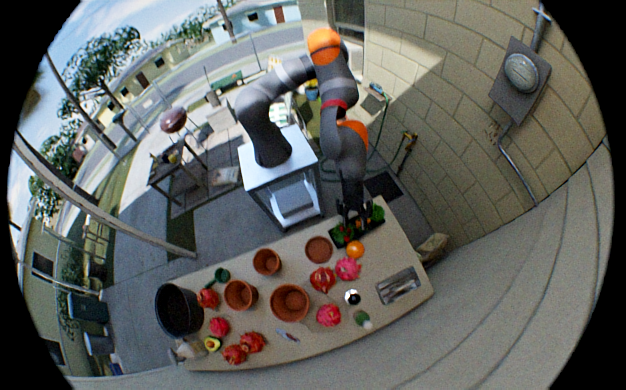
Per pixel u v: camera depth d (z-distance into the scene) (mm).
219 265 776
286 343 584
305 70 554
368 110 1745
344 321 608
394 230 760
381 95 1301
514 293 184
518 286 187
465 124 736
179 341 552
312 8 1373
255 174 973
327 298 664
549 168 253
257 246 1626
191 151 1864
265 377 451
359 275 692
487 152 654
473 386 72
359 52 1344
